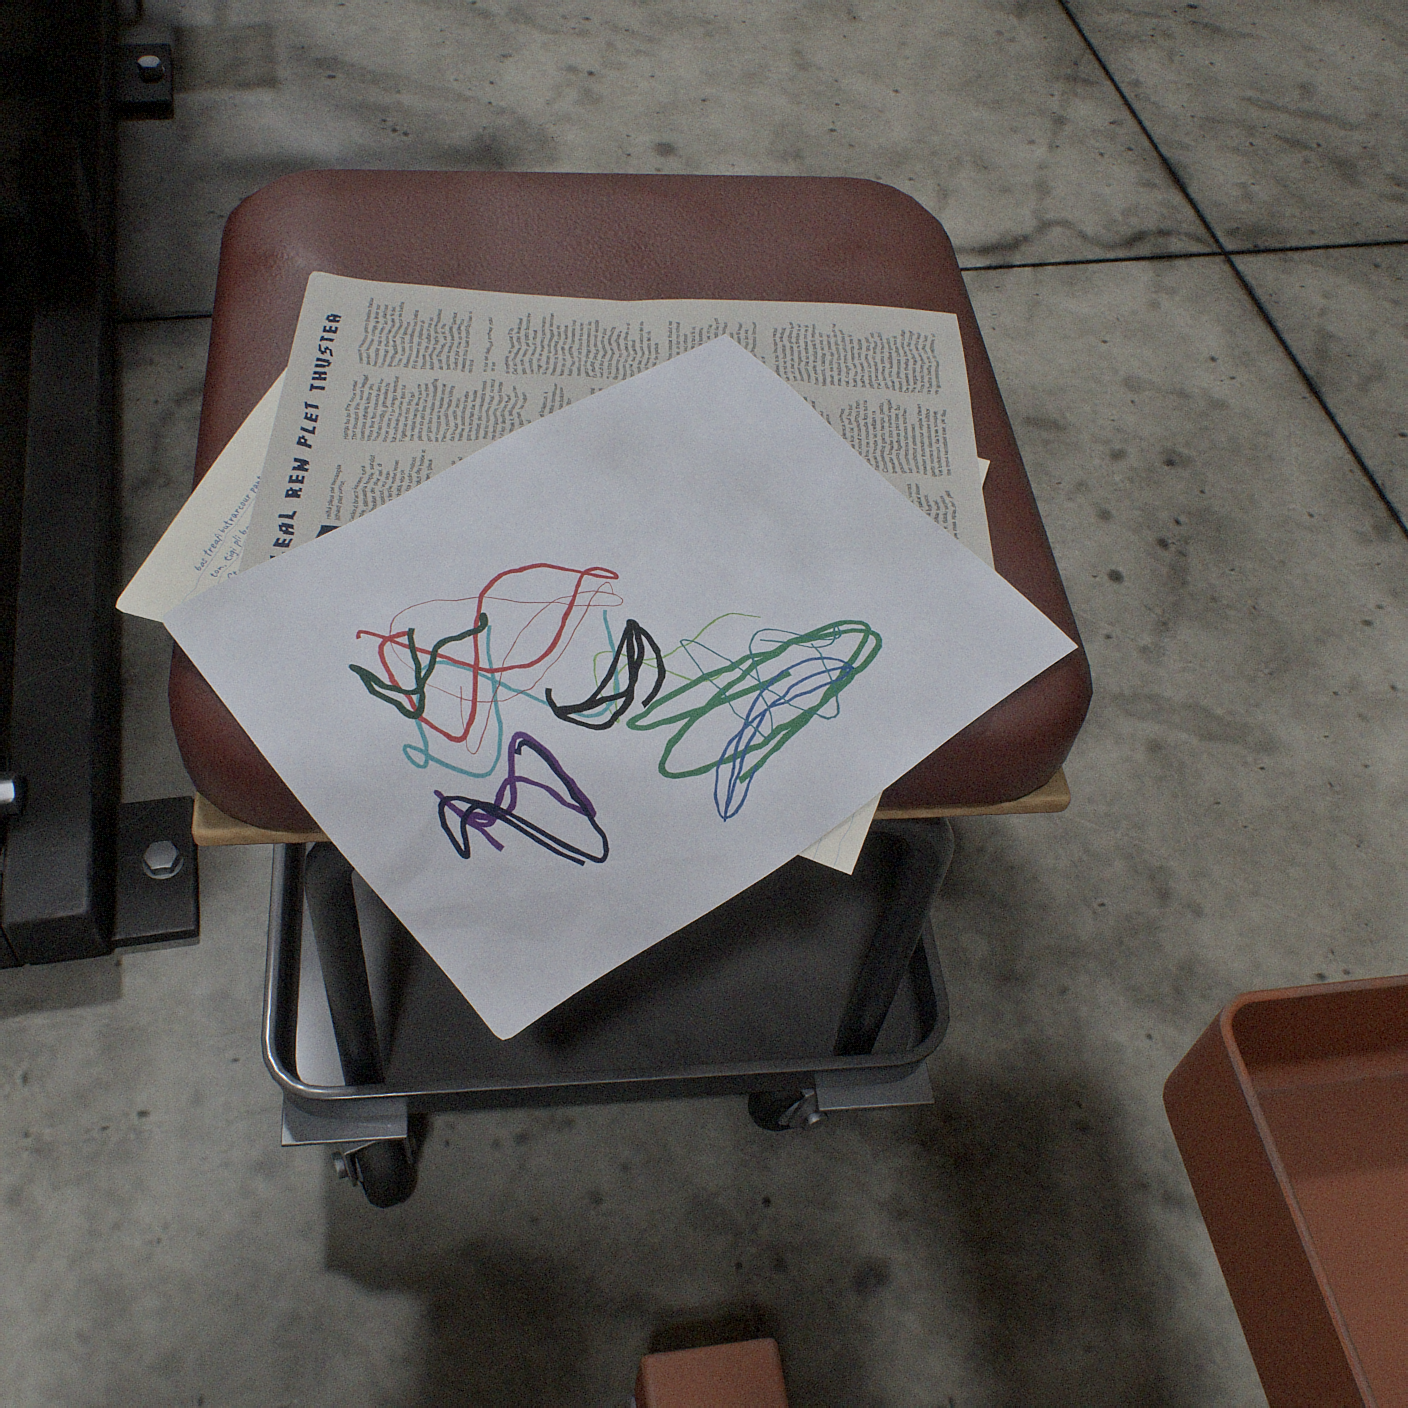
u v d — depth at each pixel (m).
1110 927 1.025
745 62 1.617
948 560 0.640
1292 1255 0.253
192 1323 0.828
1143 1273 0.889
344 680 0.577
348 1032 0.755
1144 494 1.277
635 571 0.616
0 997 0.928
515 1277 0.857
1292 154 1.603
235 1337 0.825
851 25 1.679
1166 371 1.375
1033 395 1.340
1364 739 1.141
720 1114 0.924
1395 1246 0.285
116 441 1.211
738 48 1.632
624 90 1.566
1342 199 1.561
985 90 1.625
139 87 1.475
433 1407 0.813
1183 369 1.379
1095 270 1.455
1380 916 1.049
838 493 0.657
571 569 0.613
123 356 1.270
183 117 1.473
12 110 1.456
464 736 0.573
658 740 0.581
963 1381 0.845
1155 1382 0.853
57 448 1.116
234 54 1.544
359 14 1.607
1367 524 1.279
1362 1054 0.305
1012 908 1.028
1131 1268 0.890
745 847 0.583
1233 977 1.011
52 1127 0.884
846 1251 0.881
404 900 0.585
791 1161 0.910
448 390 0.675
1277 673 1.172
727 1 1.687
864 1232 0.889
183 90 1.499
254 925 0.972
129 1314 0.828
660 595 0.612
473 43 1.593
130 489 1.183
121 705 1.063
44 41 1.528
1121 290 1.440
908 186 1.509
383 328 0.697
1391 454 1.334
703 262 0.748
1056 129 1.592
